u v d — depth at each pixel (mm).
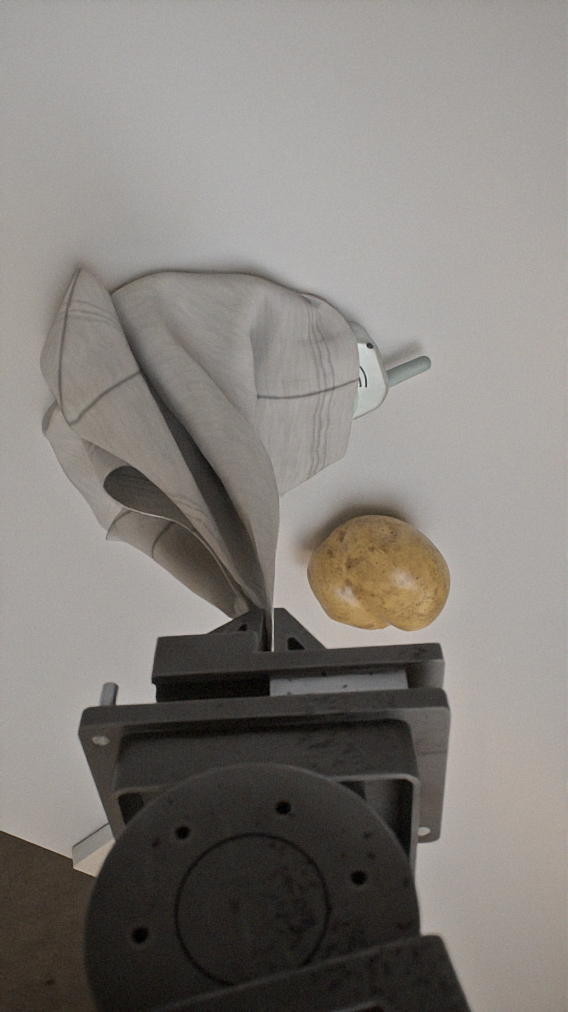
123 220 364
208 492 361
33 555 461
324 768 218
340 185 378
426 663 241
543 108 379
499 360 458
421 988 120
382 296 417
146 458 319
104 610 498
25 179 344
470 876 827
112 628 508
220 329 380
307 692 237
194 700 235
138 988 129
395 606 469
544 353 462
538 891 888
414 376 450
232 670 243
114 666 529
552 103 379
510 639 611
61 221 358
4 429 410
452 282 421
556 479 523
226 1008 119
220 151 356
